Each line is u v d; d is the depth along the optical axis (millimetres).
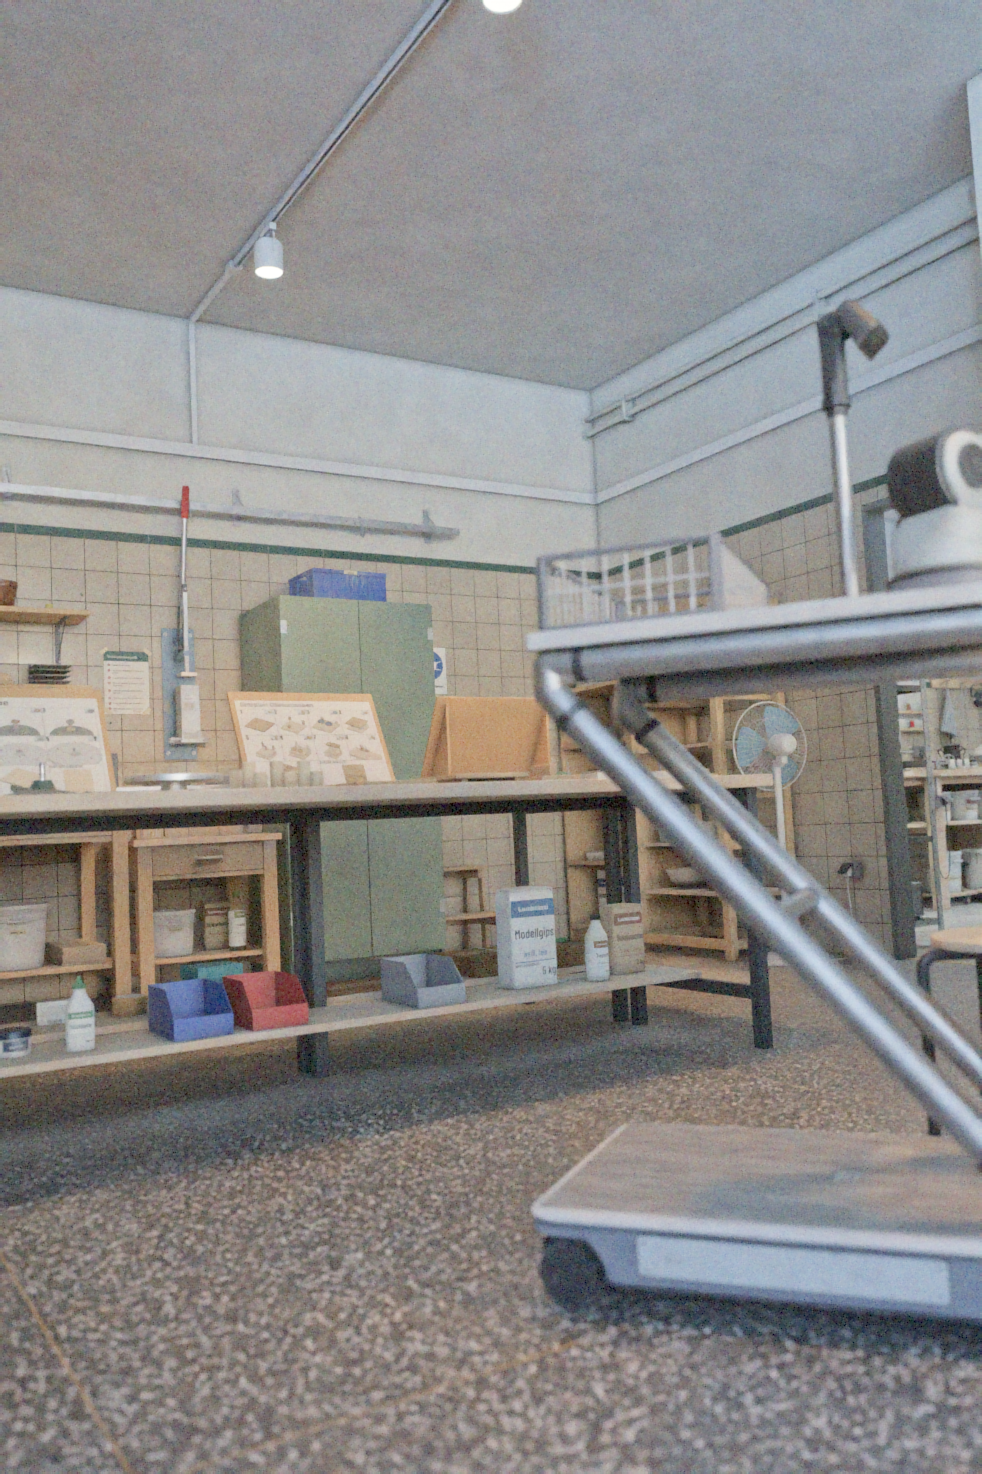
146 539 5813
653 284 5895
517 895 3584
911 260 5271
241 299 5835
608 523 7171
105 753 3122
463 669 6684
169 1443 1380
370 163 4701
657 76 4239
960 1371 1459
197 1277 1898
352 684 5695
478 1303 1739
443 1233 2046
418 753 5846
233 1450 1357
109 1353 1631
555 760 6953
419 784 2930
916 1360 1494
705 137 4636
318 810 3457
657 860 6328
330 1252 1981
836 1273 1545
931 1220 1579
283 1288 1834
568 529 7153
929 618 1569
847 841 5591
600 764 1730
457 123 4462
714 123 4545
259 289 5738
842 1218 1603
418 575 6588
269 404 6218
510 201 5041
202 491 5986
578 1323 1653
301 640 5579
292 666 5544
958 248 5064
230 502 6058
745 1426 1354
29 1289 1882
